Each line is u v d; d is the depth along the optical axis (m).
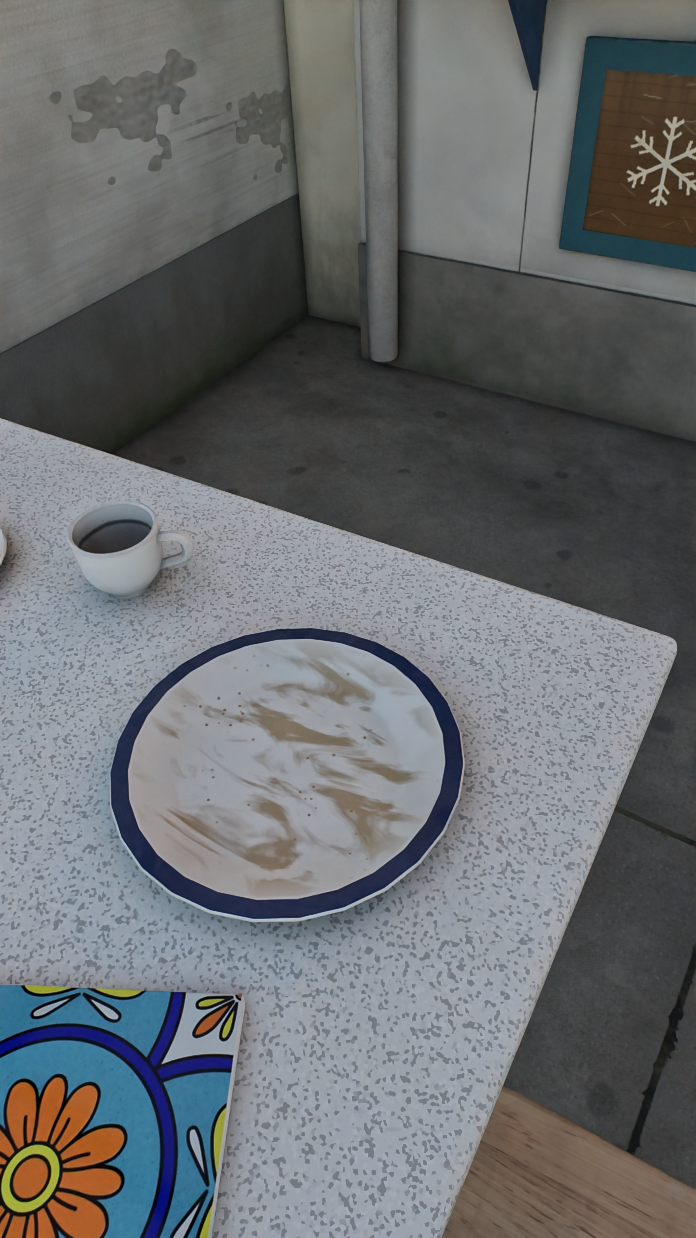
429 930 0.405
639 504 1.842
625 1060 1.035
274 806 0.455
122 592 0.569
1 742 0.501
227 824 0.448
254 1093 0.357
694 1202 0.555
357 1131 0.345
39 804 0.467
